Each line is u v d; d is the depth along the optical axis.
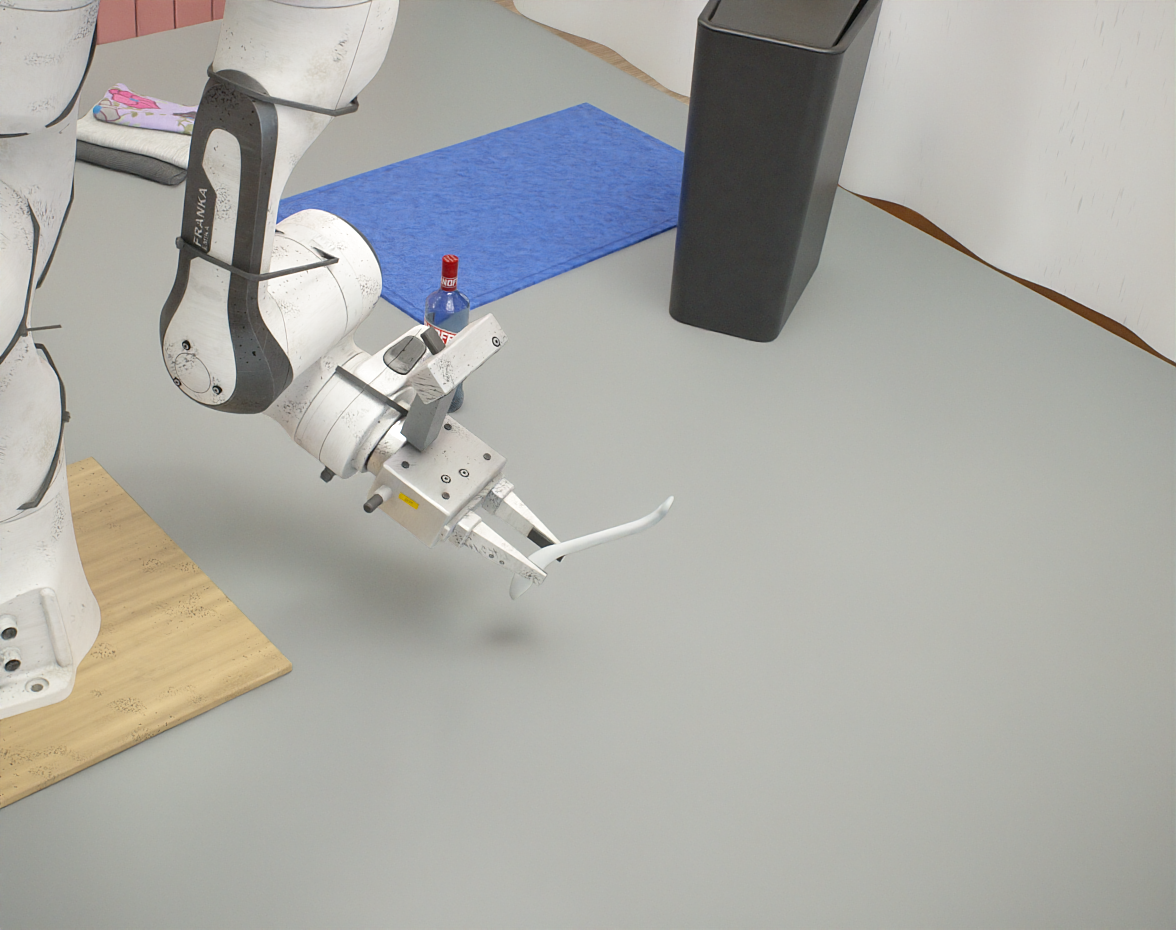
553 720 1.270
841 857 1.183
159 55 2.204
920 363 1.730
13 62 0.993
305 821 1.171
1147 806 1.247
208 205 1.127
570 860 1.162
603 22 2.339
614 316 1.758
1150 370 1.755
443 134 2.079
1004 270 1.906
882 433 1.620
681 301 1.744
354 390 1.285
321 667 1.297
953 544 1.486
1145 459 1.619
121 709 1.233
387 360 1.295
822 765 1.254
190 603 1.332
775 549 1.461
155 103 2.053
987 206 1.900
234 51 1.096
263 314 1.170
